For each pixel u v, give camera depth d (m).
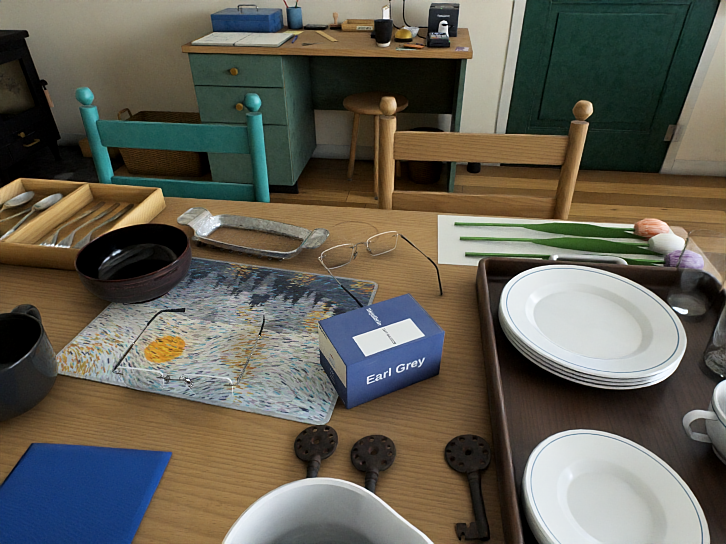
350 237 0.844
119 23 2.805
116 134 1.016
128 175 2.895
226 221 0.869
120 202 0.944
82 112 0.995
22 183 0.961
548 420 0.519
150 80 2.967
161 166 2.848
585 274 0.678
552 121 2.790
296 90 2.501
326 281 0.737
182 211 0.926
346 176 2.862
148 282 0.649
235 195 1.044
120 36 2.845
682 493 0.416
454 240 0.833
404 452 0.498
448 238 0.838
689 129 2.707
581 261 0.763
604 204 2.552
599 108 2.712
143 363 0.600
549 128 2.807
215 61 2.266
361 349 0.521
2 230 0.860
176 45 2.830
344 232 0.858
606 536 0.399
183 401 0.554
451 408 0.543
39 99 2.814
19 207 0.922
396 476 0.476
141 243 0.763
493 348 0.563
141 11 2.752
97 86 3.034
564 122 2.784
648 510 0.416
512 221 0.885
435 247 0.816
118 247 0.748
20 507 0.450
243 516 0.265
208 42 2.229
